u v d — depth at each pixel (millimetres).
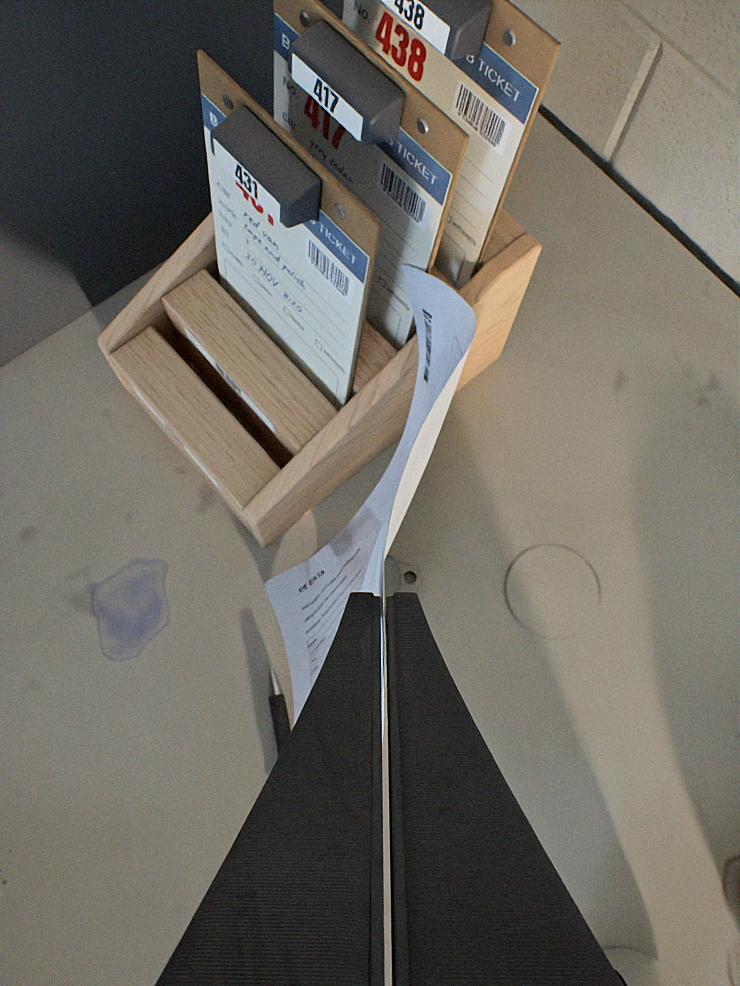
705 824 418
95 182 425
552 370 498
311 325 387
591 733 431
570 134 564
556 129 556
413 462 227
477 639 446
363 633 118
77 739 426
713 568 460
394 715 103
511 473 476
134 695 433
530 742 429
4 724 428
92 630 444
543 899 78
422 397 382
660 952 399
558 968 71
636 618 451
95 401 486
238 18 403
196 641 443
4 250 420
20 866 406
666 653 445
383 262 375
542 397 492
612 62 494
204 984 70
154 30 376
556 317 509
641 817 418
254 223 367
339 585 415
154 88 402
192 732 428
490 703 435
